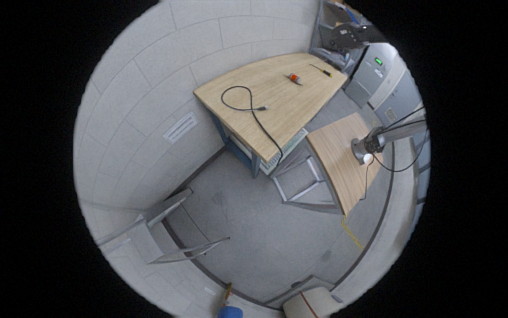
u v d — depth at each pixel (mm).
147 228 307
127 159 378
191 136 742
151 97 328
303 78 520
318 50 697
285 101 437
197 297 268
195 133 753
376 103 1473
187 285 359
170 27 123
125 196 447
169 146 631
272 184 1152
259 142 368
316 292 373
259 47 505
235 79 503
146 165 541
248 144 376
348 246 767
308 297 335
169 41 184
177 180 962
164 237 725
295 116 407
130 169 426
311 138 340
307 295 381
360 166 299
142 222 294
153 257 239
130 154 386
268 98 443
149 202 763
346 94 1796
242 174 1194
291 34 492
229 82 494
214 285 566
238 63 538
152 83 284
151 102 345
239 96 449
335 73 613
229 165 1230
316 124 1423
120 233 118
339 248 789
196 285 427
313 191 1107
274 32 428
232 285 677
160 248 280
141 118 347
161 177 741
